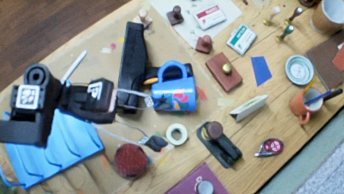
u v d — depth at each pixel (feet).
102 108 1.613
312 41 3.640
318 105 3.220
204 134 2.860
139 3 3.023
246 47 3.280
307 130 3.380
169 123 2.900
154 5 3.072
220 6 3.325
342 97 3.624
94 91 1.639
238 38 3.269
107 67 2.793
